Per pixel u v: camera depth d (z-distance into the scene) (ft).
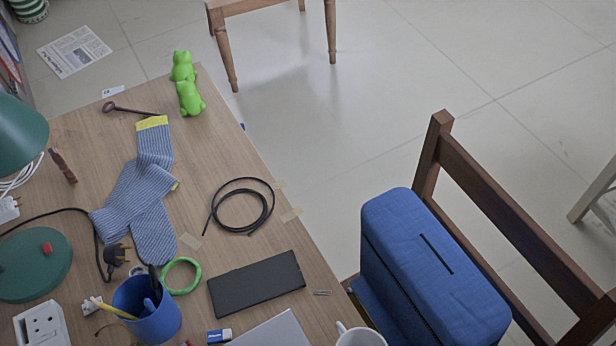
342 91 7.333
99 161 3.590
